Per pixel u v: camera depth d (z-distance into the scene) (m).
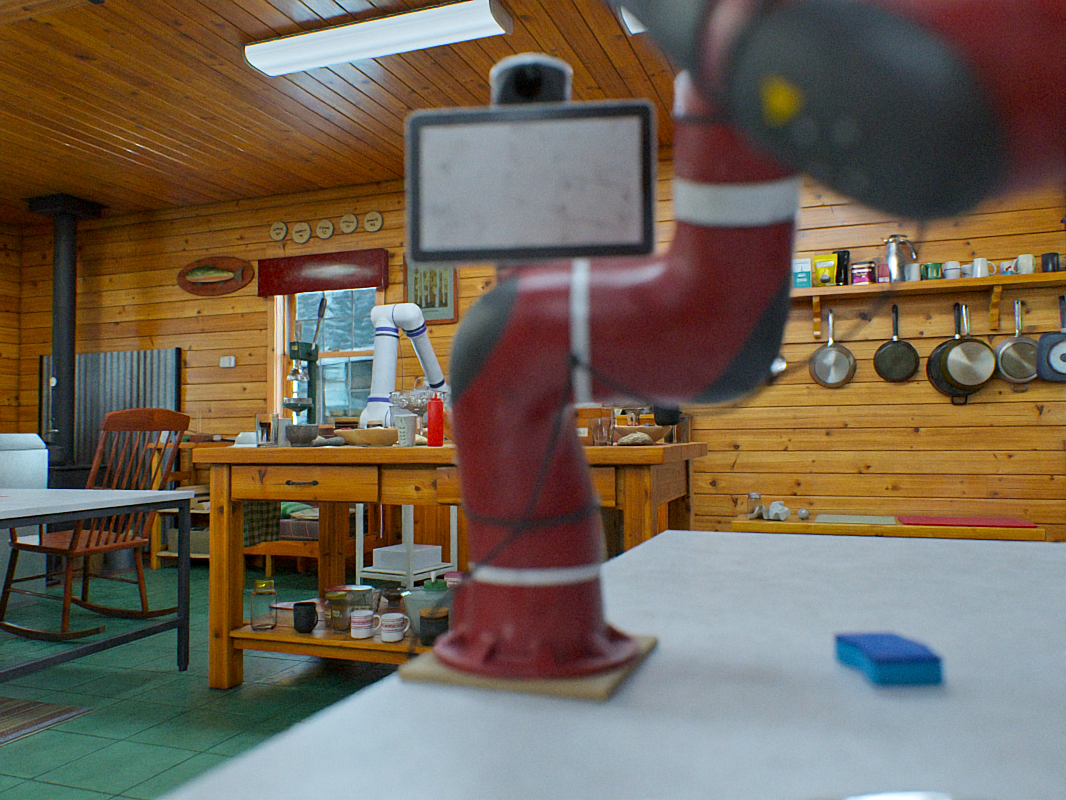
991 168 0.296
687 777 0.570
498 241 0.853
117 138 4.975
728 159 0.664
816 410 4.852
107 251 6.748
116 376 6.629
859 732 0.651
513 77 0.908
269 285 6.088
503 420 0.776
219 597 3.142
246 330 6.257
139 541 4.251
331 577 3.791
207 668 3.406
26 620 4.334
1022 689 0.754
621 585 1.284
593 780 0.566
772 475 4.922
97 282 6.772
